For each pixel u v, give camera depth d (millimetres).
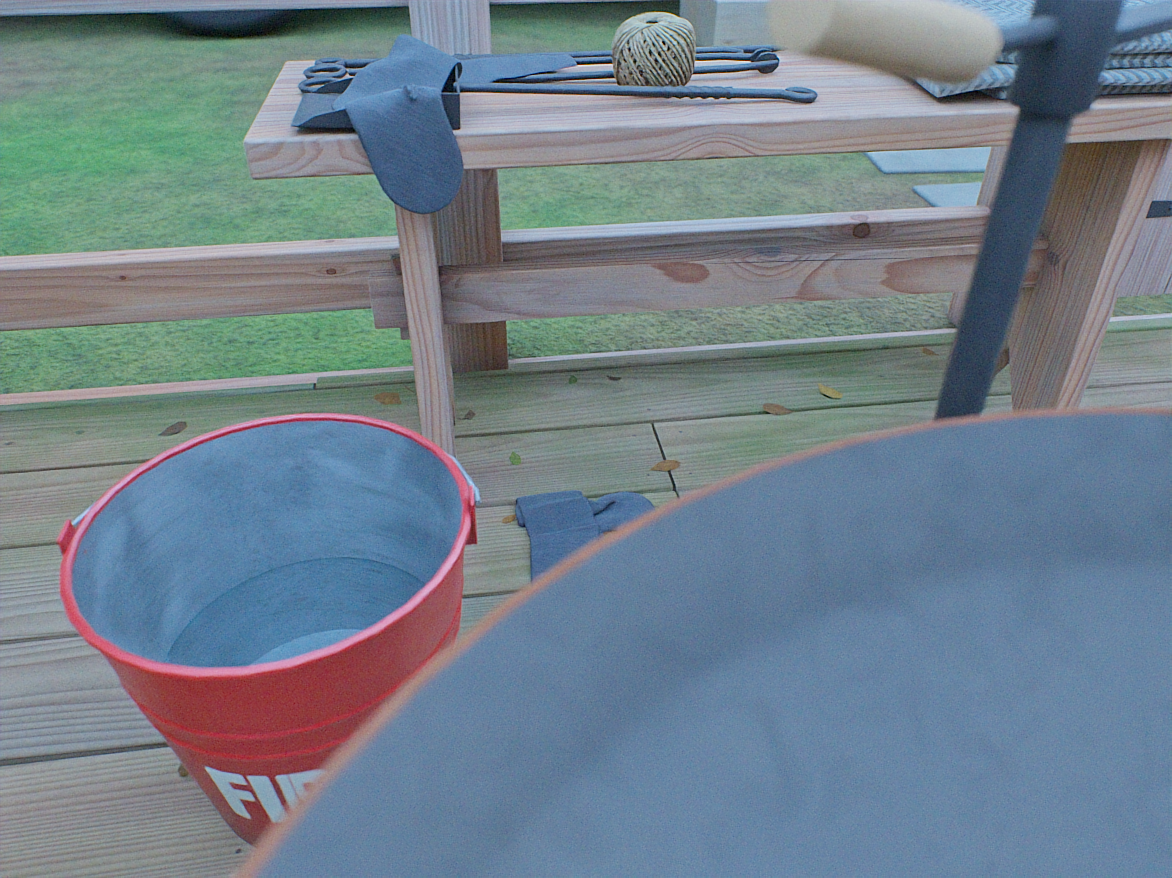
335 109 784
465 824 284
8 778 755
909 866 365
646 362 1314
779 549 370
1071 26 329
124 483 658
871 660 386
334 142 754
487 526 1017
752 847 344
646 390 1252
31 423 1183
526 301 1003
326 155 759
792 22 250
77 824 721
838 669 380
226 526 742
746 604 365
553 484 1080
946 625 398
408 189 778
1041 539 405
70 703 817
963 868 371
